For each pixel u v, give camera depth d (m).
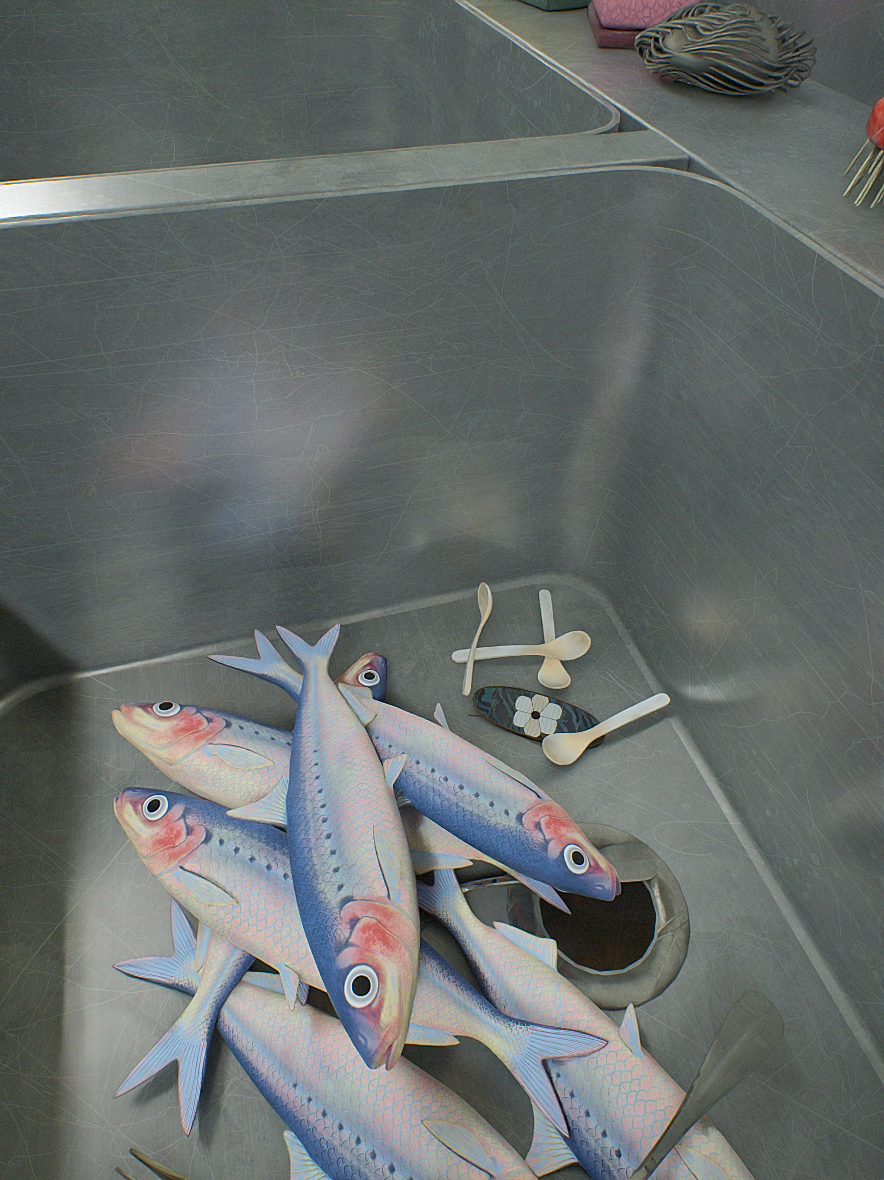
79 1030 0.343
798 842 0.371
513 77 0.520
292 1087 0.313
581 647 0.482
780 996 0.358
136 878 0.390
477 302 0.376
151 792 0.359
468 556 0.505
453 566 0.508
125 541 0.416
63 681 0.472
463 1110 0.300
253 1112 0.324
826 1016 0.352
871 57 0.413
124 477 0.388
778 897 0.388
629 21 0.482
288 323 0.356
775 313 0.320
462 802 0.361
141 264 0.319
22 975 0.359
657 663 0.475
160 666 0.482
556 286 0.383
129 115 0.708
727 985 0.361
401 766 0.350
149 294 0.328
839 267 0.283
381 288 0.357
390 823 0.318
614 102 0.417
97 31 0.659
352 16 0.704
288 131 0.755
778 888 0.390
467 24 0.581
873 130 0.306
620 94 0.426
